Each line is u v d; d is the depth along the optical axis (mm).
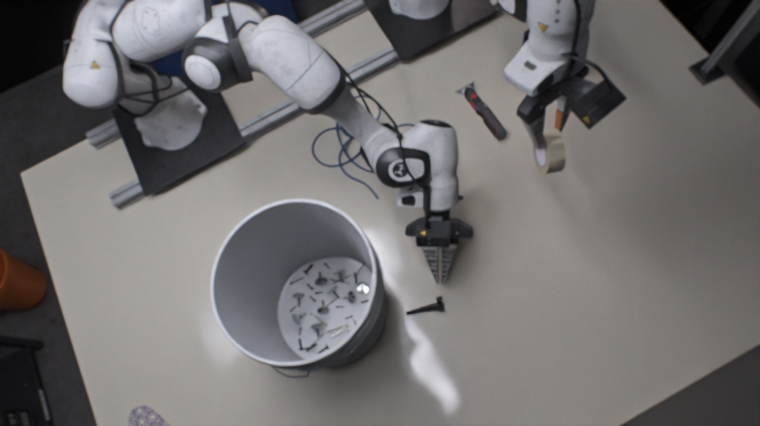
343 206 1368
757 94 2124
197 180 1439
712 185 1279
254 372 1260
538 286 1250
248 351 922
